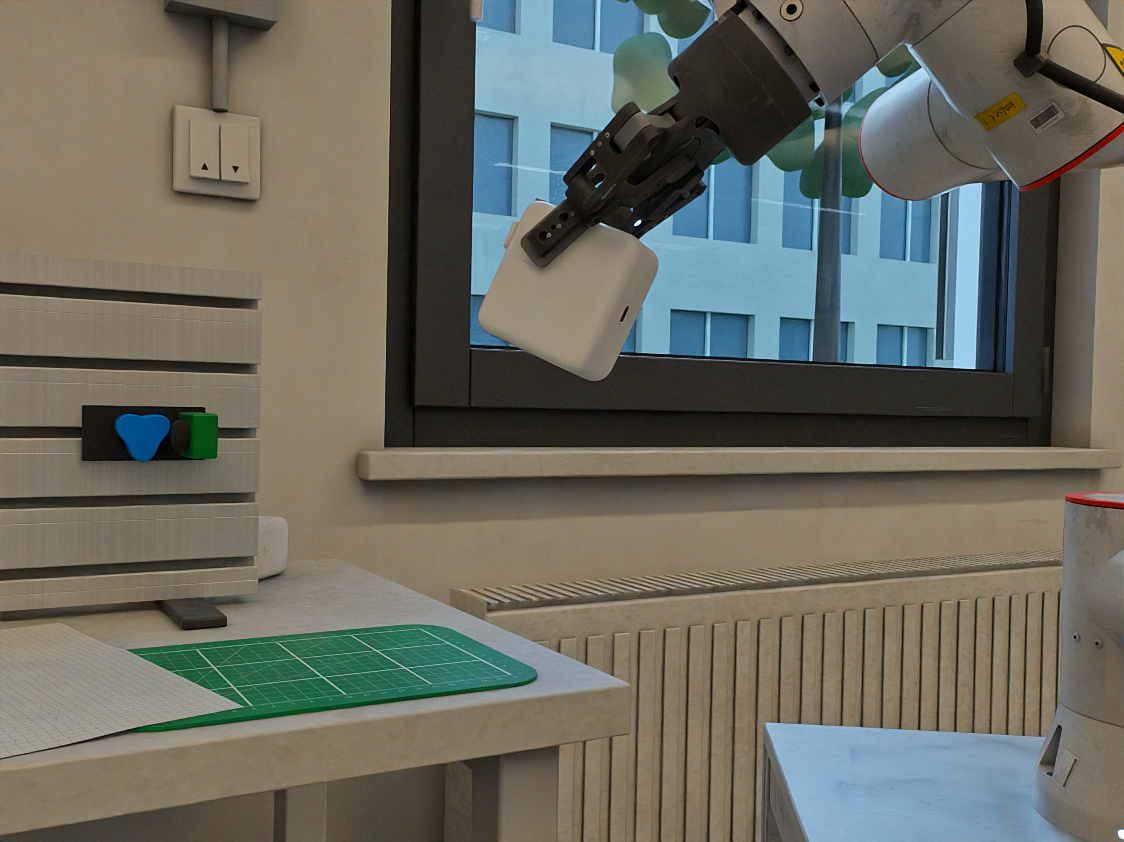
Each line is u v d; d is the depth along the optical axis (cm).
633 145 57.8
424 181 125.2
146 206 106.0
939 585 142.1
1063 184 182.3
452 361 127.6
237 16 107.1
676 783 121.9
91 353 79.4
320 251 114.4
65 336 78.6
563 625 114.6
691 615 122.7
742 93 59.0
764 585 137.5
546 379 133.8
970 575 145.0
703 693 123.8
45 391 78.0
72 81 102.5
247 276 84.7
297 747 54.0
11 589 77.4
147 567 82.9
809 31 57.6
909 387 164.3
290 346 113.1
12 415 77.1
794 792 76.4
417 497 120.6
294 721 55.0
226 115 108.3
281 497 113.2
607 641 117.3
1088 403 177.9
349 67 115.4
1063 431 181.7
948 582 142.9
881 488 155.2
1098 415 178.3
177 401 82.4
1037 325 177.9
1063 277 182.0
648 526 135.8
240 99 110.0
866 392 160.0
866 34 58.1
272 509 112.7
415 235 125.5
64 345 78.6
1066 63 56.5
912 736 90.1
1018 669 149.4
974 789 78.1
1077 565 72.4
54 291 79.2
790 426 155.7
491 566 125.3
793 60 58.9
